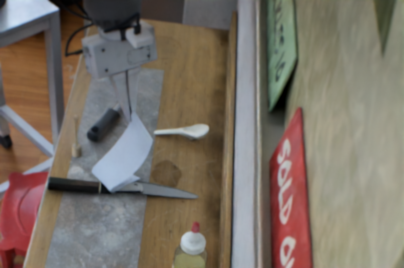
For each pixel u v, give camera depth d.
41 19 1.886
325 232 0.502
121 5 1.178
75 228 1.404
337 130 0.499
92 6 1.186
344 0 0.522
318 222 0.529
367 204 0.404
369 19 0.444
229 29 1.903
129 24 1.230
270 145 0.726
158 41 1.845
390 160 0.370
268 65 0.805
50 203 1.442
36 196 1.861
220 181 1.531
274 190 0.665
